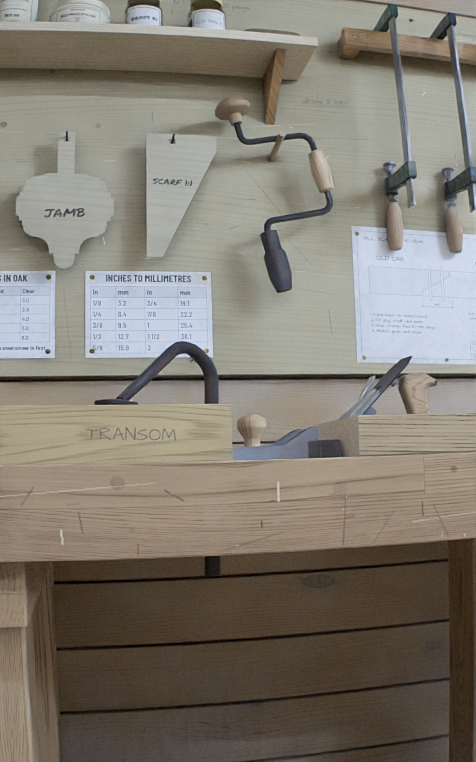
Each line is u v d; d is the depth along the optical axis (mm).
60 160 1226
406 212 1363
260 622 1248
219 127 1318
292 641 1254
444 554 1320
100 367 1232
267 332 1289
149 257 1268
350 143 1360
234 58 1271
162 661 1212
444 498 612
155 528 568
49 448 726
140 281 1258
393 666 1280
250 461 587
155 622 1218
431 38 1361
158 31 1182
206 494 578
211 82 1326
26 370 1210
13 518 550
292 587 1265
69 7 1176
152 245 1232
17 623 578
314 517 590
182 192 1255
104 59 1256
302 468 593
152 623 1217
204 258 1284
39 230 1204
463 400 1361
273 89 1290
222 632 1235
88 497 562
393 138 1378
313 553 1278
